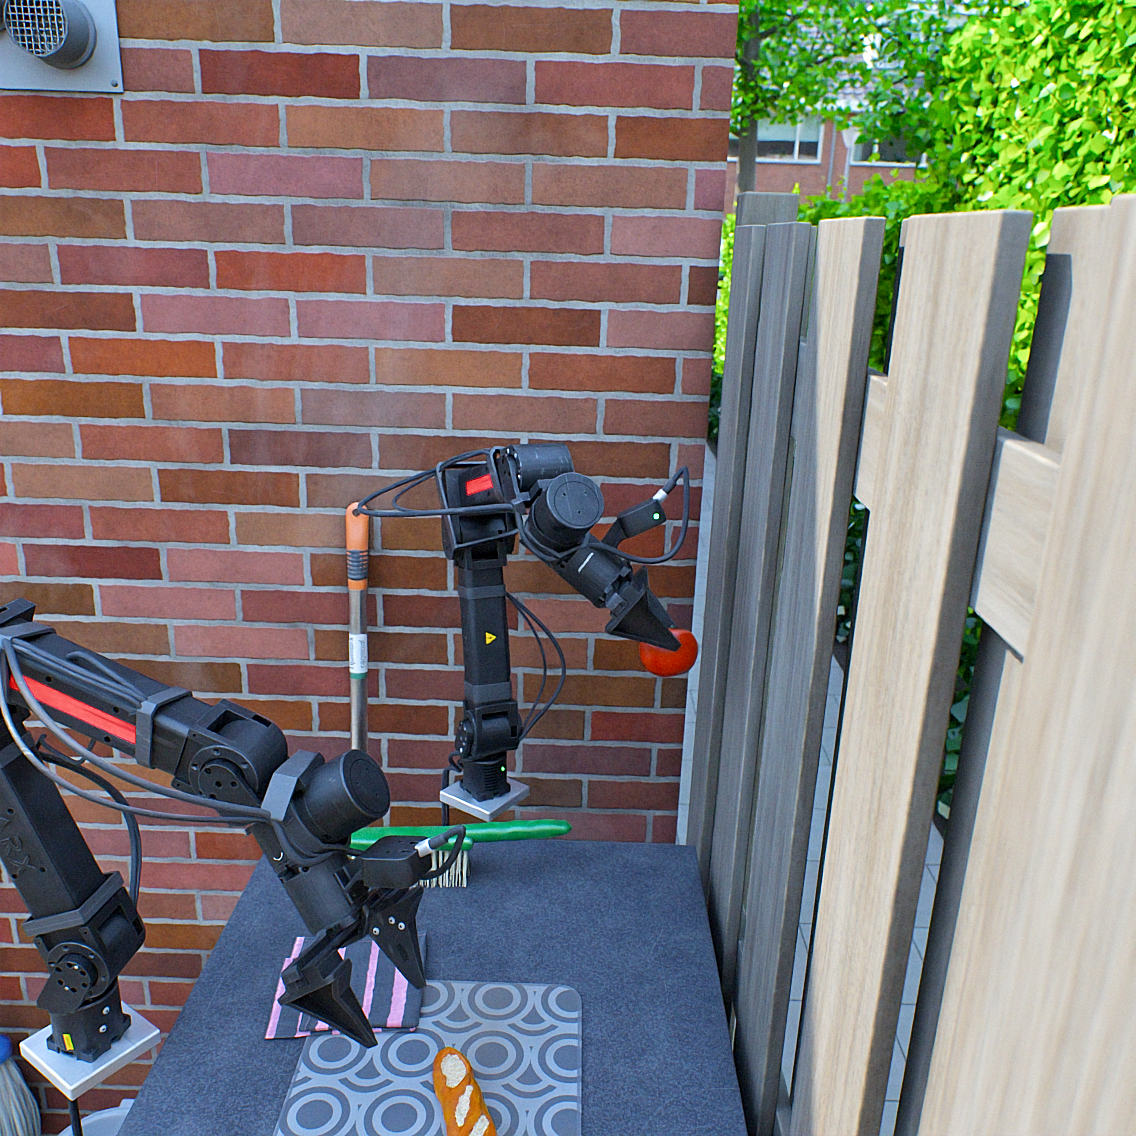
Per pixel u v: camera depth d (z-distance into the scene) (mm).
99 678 804
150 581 1550
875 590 632
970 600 521
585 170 1355
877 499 635
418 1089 934
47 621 1574
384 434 1473
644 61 1312
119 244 1393
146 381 1453
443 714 1616
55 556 1539
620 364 1436
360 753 846
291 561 1537
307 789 820
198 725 817
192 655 1589
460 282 1403
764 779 964
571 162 1352
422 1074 951
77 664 831
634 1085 950
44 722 752
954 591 520
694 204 1367
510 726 1379
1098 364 370
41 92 1333
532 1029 1009
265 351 1437
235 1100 919
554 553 1052
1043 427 481
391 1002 1031
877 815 613
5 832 870
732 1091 947
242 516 1515
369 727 1625
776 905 892
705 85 1320
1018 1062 415
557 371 1441
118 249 1395
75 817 1686
